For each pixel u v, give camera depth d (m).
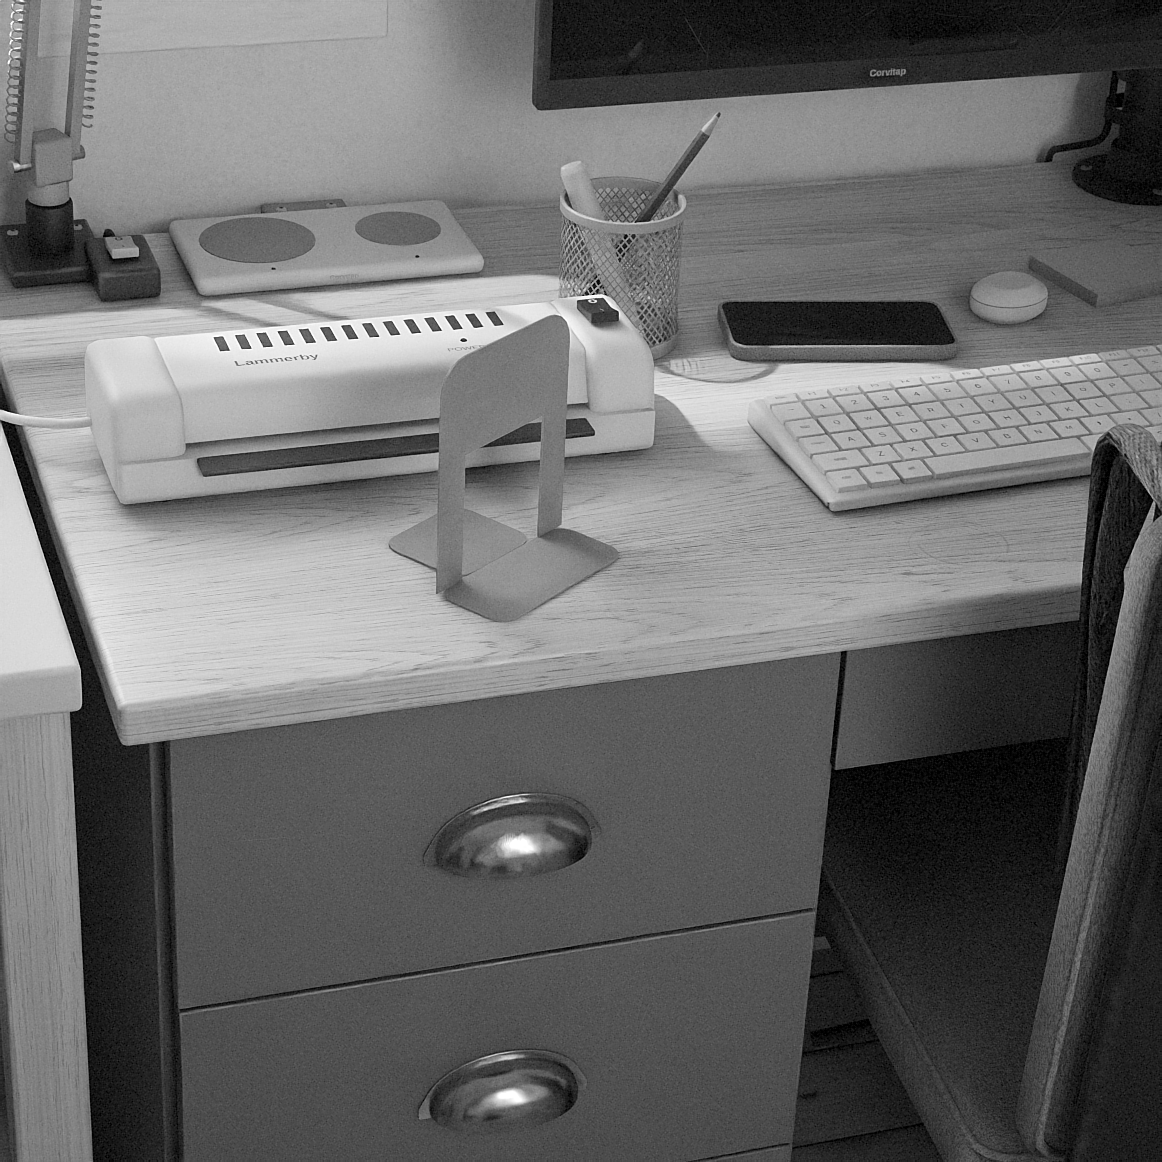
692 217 2.074
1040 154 2.238
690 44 1.887
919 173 2.172
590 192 1.835
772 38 1.903
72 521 1.633
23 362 1.812
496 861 1.571
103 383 1.645
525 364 1.568
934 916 1.810
